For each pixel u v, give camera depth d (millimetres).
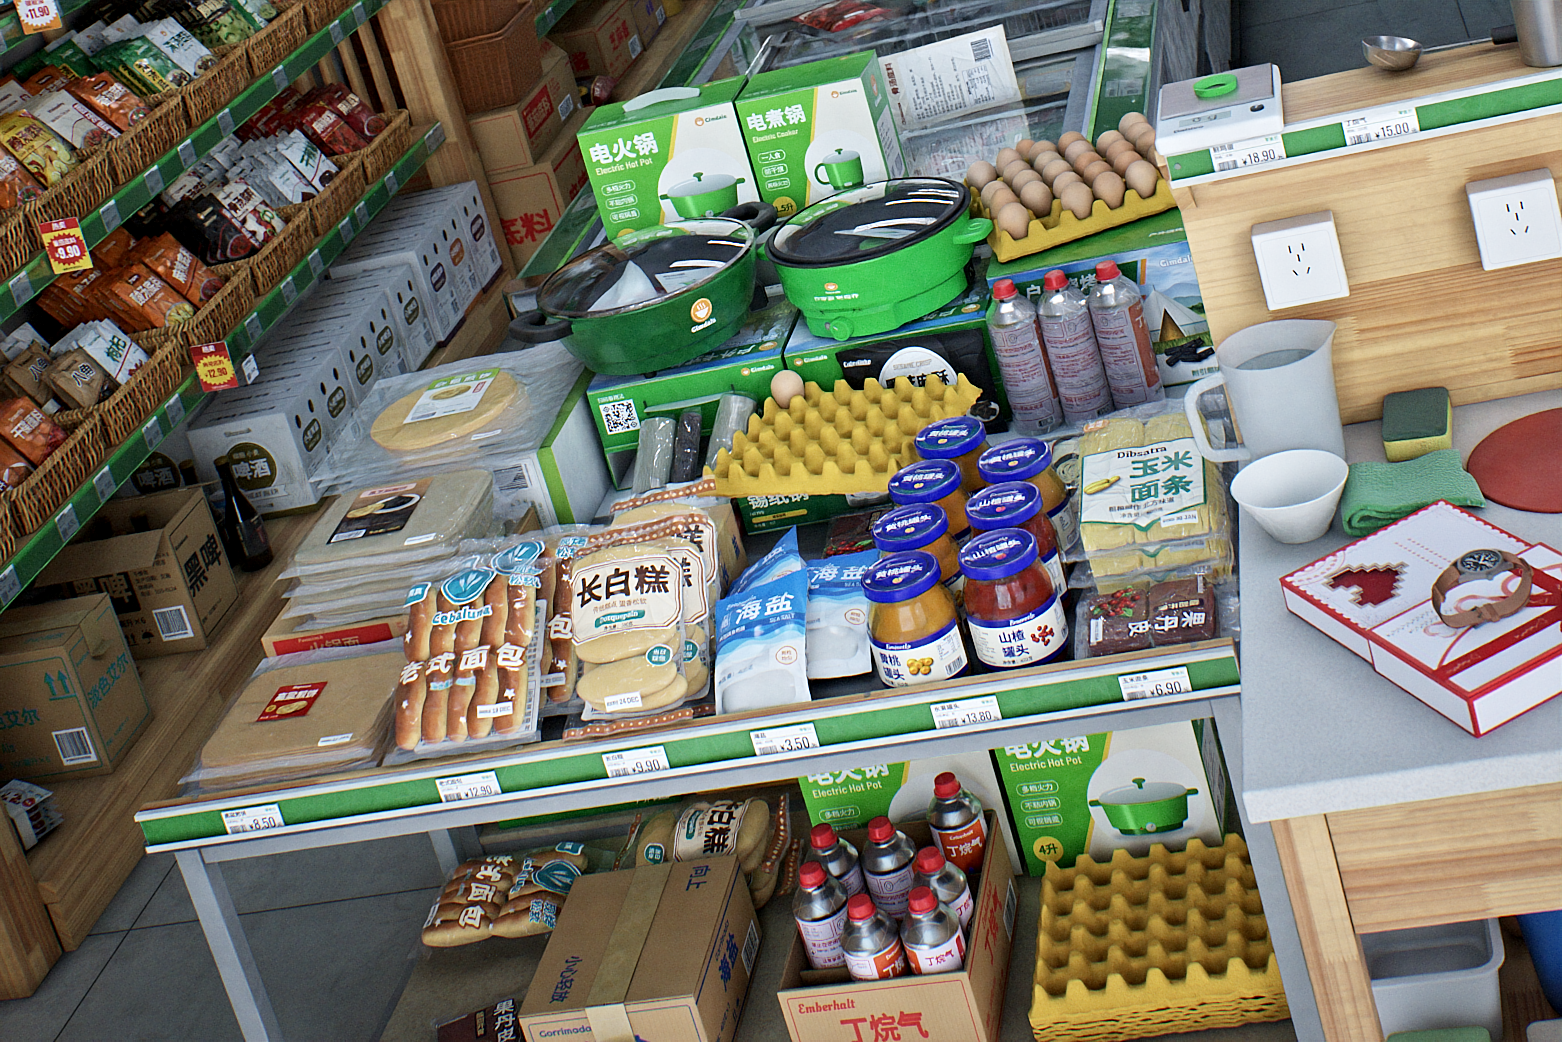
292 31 5242
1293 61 6297
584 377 3299
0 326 4722
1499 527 2201
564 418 3173
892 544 2577
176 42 4923
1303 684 2041
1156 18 4058
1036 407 3045
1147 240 3053
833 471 2858
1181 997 2587
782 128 3498
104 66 4766
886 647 2486
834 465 2858
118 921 3747
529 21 6212
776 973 2903
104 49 4830
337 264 5561
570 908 2926
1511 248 2357
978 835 2825
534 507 3121
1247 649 2118
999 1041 2674
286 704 2752
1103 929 2737
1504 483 2265
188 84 4739
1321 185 2409
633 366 3173
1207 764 2888
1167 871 2797
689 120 3520
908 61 3844
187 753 4119
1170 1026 2598
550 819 3376
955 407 2965
